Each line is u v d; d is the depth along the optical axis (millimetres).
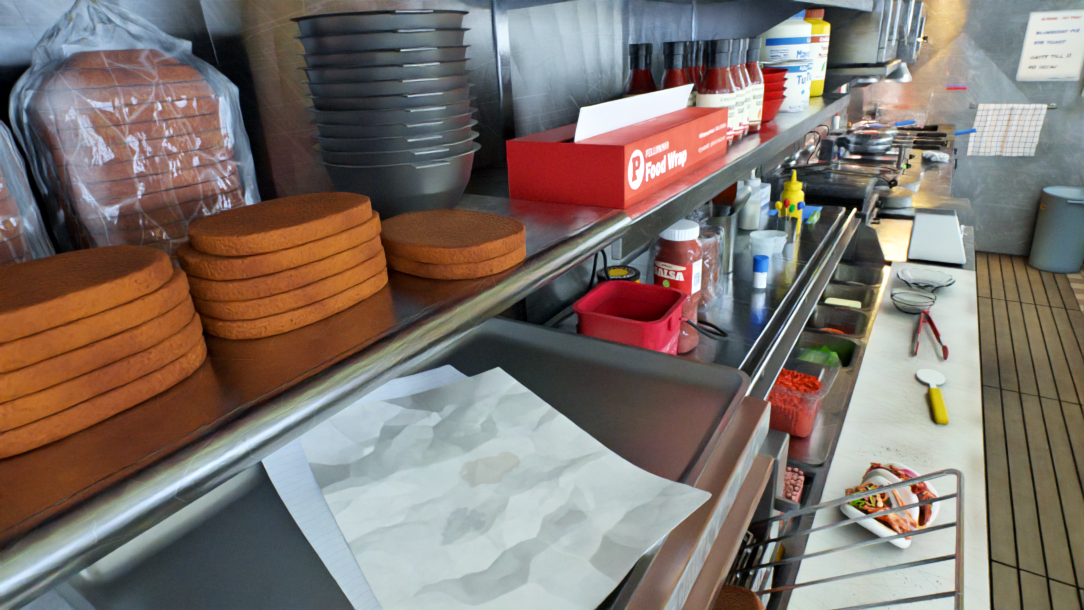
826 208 1872
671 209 716
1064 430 2476
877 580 782
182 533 435
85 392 272
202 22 579
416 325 367
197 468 257
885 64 2307
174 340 306
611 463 484
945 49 4215
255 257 342
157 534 427
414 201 561
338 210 382
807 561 816
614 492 448
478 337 709
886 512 455
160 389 300
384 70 506
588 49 1190
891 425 1087
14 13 463
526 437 522
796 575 815
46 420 262
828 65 2442
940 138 2956
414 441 525
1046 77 3970
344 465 496
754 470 527
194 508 448
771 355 1031
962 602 340
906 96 4431
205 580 396
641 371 616
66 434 269
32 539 214
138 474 244
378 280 415
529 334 687
